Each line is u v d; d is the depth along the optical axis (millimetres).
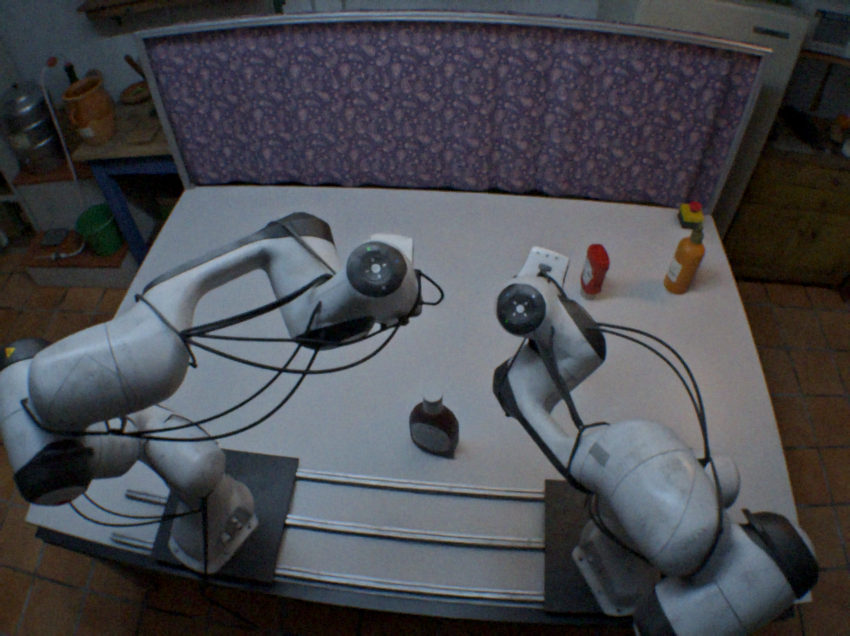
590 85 1540
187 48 1550
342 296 653
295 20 1431
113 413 567
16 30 2153
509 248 1709
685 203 1804
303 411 1369
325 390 1407
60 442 560
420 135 1748
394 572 1119
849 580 1652
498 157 1799
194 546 1061
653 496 530
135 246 2513
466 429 1328
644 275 1627
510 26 1436
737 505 1169
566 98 1580
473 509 1203
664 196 1812
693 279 1614
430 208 1836
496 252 1699
